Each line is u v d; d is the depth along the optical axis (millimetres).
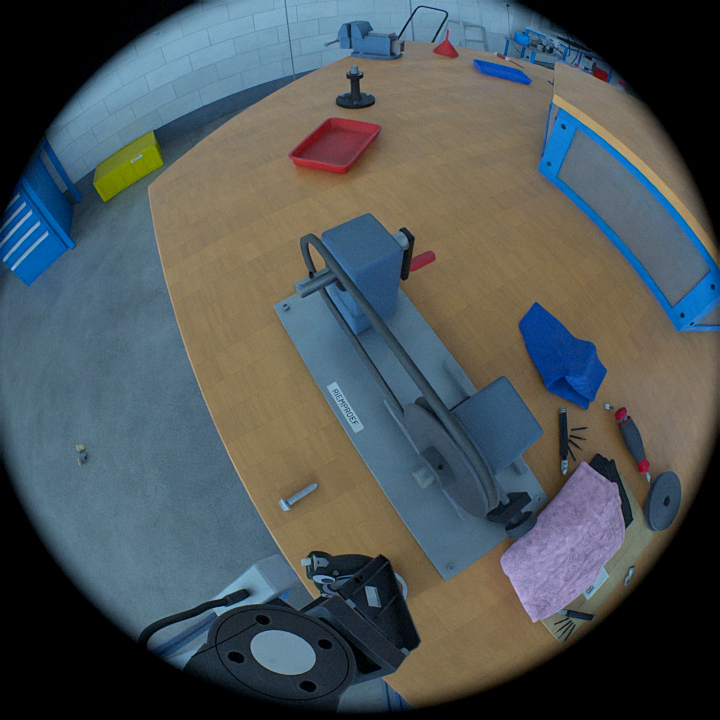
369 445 398
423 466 283
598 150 462
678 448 362
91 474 1159
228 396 436
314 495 382
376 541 356
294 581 170
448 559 332
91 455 1201
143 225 1824
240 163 659
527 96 880
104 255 1740
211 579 1003
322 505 376
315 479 390
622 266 528
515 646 265
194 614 125
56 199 1695
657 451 368
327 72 914
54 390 1339
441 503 364
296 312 477
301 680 70
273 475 392
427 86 847
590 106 445
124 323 1508
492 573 326
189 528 1096
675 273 423
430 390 254
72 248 1804
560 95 445
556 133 529
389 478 380
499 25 2490
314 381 444
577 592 269
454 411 275
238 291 507
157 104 1923
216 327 481
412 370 263
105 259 1723
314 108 767
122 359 1419
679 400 400
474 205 582
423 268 518
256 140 701
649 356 442
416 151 659
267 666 72
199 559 1039
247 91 2335
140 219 1855
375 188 601
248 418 424
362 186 604
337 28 2096
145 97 1787
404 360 267
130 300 1569
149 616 870
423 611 309
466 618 299
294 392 438
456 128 714
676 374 423
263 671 69
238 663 74
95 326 1508
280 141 691
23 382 1354
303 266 523
